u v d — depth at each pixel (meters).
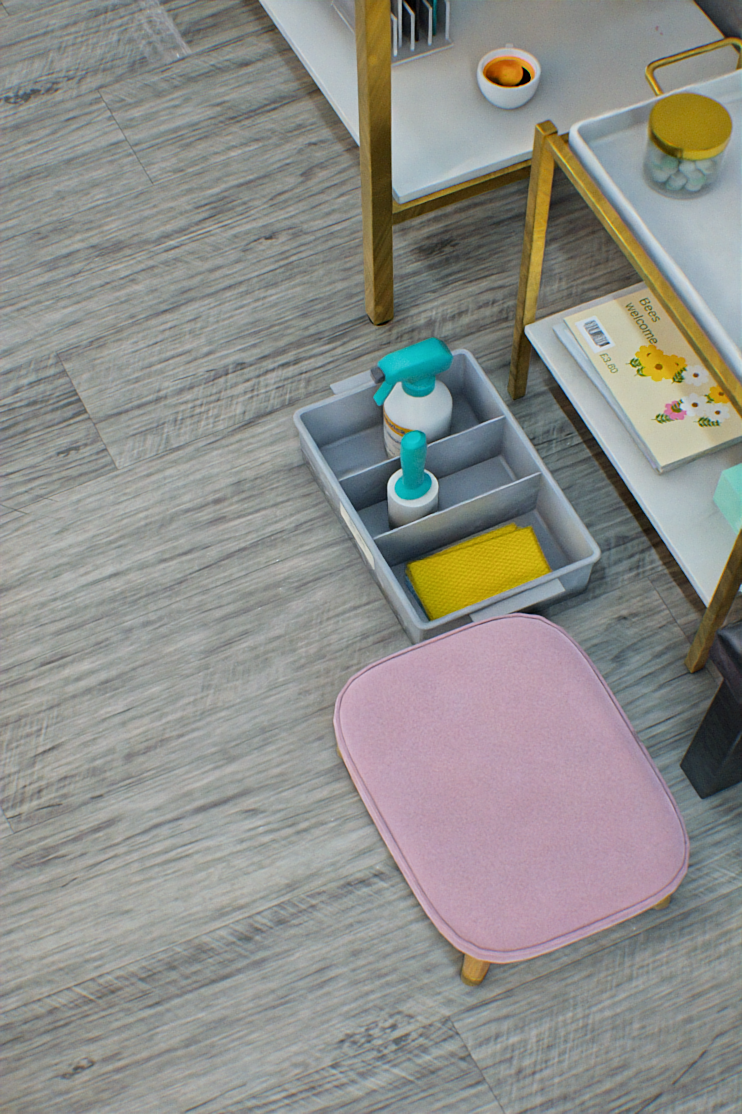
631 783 1.820
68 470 2.200
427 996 1.937
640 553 2.149
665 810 1.813
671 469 1.984
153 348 2.268
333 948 1.960
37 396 2.242
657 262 1.672
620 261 2.316
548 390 2.239
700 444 1.967
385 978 1.946
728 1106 1.882
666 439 1.970
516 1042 1.915
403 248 2.326
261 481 2.191
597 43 2.144
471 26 2.156
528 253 1.925
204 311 2.290
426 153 2.076
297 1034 1.921
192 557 2.151
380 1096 1.892
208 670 2.093
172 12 2.496
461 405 2.227
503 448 2.175
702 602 2.123
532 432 2.216
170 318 2.286
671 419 1.981
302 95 2.430
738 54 2.138
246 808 2.026
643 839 1.795
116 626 2.116
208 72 2.449
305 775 2.041
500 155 2.075
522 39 2.147
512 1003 1.933
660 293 1.651
